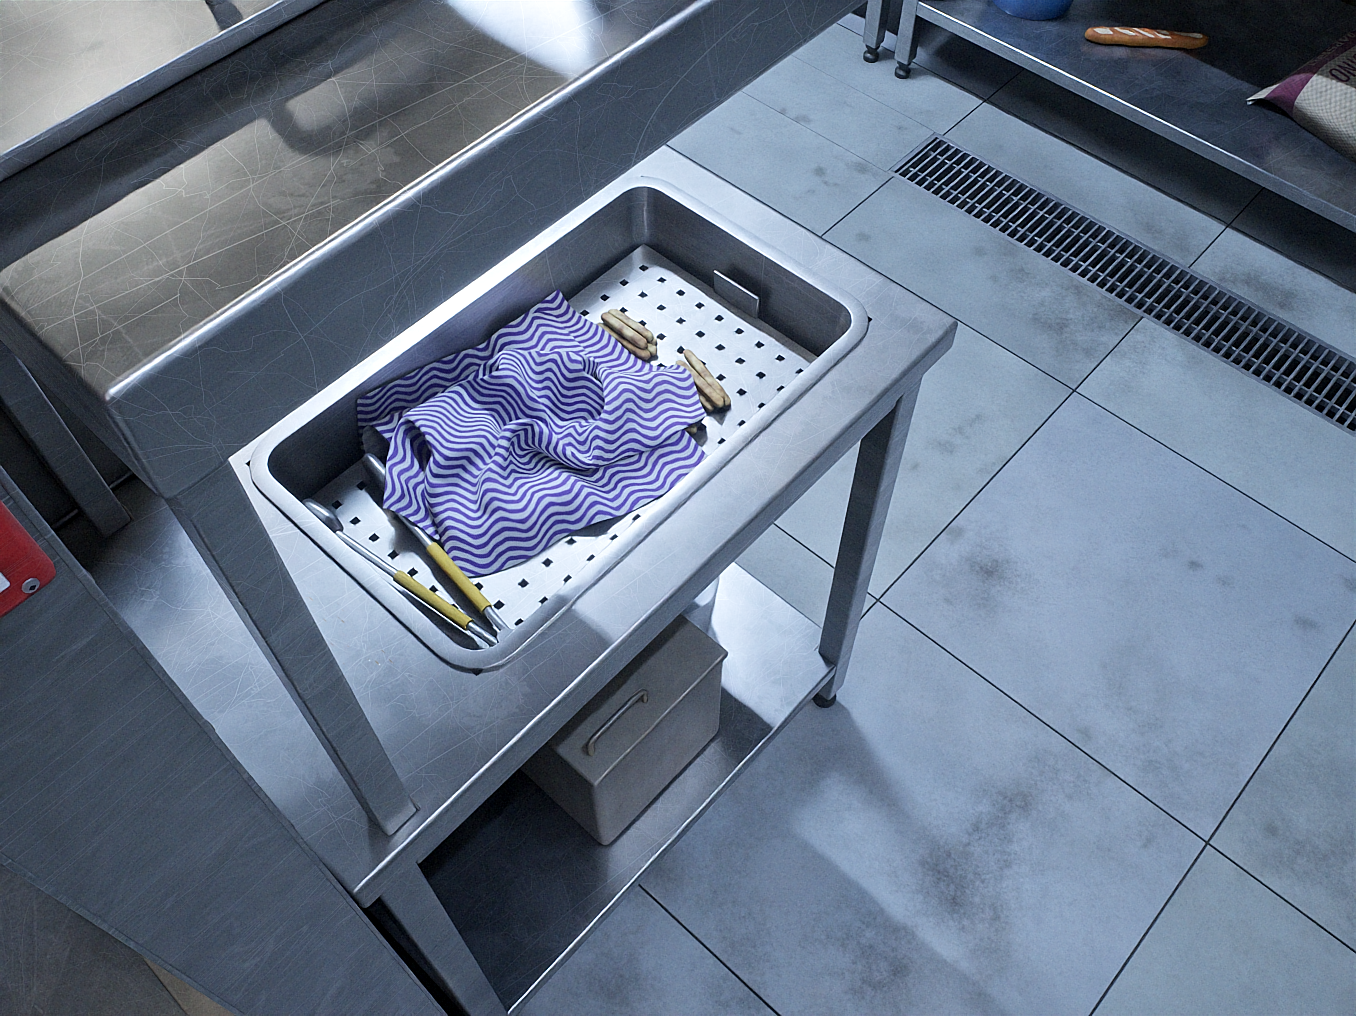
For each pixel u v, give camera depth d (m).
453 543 1.069
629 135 0.576
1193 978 1.606
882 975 1.613
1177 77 2.387
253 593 0.577
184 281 0.460
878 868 1.696
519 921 1.502
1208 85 2.373
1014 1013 1.584
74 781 0.529
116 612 0.486
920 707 1.835
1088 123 2.614
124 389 0.433
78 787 0.534
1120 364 2.221
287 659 0.632
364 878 0.847
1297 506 2.038
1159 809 1.740
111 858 0.585
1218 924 1.646
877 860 1.702
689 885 1.685
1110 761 1.782
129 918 0.629
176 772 0.585
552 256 1.213
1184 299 2.329
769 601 1.760
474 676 0.936
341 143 0.505
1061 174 2.520
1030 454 2.106
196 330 0.446
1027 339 2.258
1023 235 2.437
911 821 1.734
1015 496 2.055
